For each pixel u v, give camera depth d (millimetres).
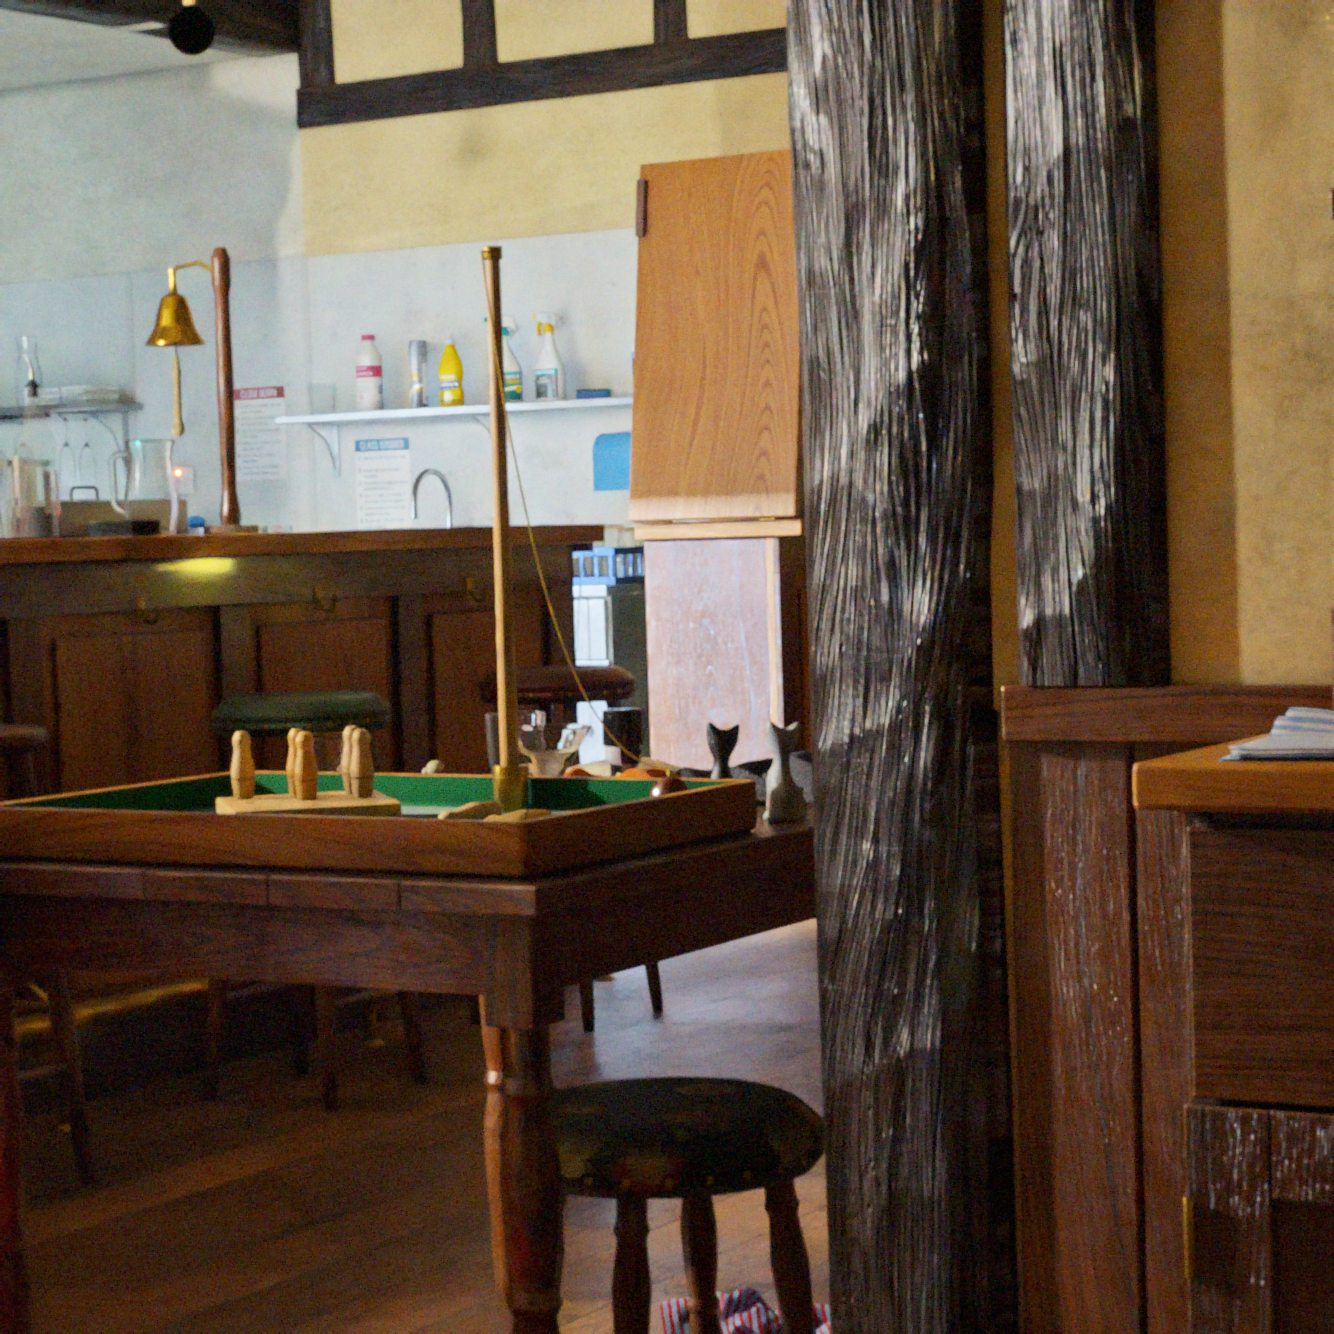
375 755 5741
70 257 10072
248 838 3062
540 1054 2899
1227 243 2280
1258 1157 1833
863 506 2436
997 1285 2419
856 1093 2472
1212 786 1820
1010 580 2386
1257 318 2271
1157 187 2302
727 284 8183
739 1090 3166
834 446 2445
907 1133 2451
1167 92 2297
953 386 2388
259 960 3063
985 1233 2421
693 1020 6445
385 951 2982
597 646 8433
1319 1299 1825
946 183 2379
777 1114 3052
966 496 2389
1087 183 2322
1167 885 2335
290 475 9656
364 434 9500
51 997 4945
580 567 8515
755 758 8196
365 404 9304
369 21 9403
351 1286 4244
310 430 9603
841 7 2415
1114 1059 2365
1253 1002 1829
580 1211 4667
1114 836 2354
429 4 9285
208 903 3092
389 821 2971
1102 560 2334
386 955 2981
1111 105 2309
